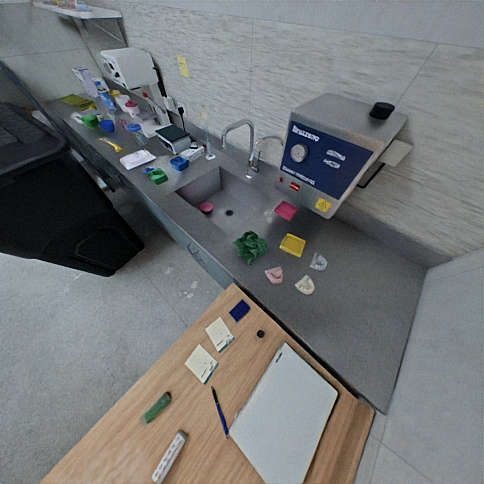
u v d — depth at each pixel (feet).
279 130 2.570
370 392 1.584
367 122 1.408
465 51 1.203
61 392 3.612
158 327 4.352
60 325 4.312
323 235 2.599
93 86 5.302
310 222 2.738
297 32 1.738
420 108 1.506
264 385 1.745
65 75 5.120
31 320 4.356
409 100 1.520
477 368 1.203
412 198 1.970
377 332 1.869
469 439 1.018
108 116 4.694
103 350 4.046
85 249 3.814
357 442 1.500
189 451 1.556
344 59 1.633
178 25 2.606
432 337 1.630
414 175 1.826
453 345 1.430
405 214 2.126
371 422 1.563
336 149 1.471
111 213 3.858
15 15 4.072
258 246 2.411
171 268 5.272
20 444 3.192
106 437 1.590
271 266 2.280
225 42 2.289
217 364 1.921
